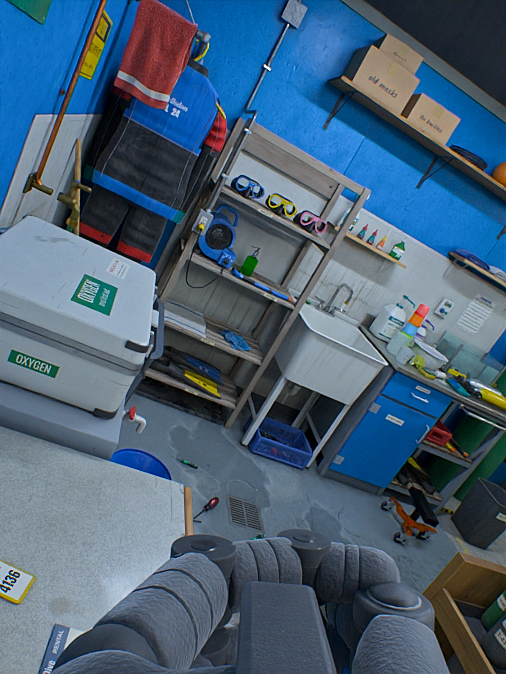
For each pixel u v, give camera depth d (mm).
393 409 2961
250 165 2844
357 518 2893
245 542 173
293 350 2786
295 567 171
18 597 578
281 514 2556
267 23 2562
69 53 1276
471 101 2878
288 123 2782
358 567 173
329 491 3006
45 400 873
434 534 3191
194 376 3032
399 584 170
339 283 3234
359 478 3152
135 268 1214
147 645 111
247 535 2282
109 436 876
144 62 1824
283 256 3101
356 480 3186
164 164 2139
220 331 3048
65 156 1865
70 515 725
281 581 167
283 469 2964
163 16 1779
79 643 107
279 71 2664
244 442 2962
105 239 2400
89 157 2378
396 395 2921
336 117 2806
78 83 1542
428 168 3003
